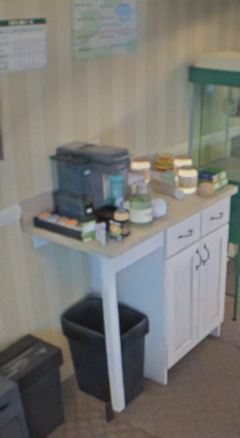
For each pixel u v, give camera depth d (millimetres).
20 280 2243
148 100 2613
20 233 2160
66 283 2520
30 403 2189
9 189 2030
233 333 3192
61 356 2269
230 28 3032
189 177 2494
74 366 2577
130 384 2552
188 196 2512
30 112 1988
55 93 2066
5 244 2104
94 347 2390
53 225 2071
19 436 1962
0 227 2052
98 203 2227
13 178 2029
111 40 2227
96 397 2613
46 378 2236
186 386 2753
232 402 2670
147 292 2516
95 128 2351
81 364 2537
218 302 2977
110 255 1966
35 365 2144
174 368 2883
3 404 1838
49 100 2052
